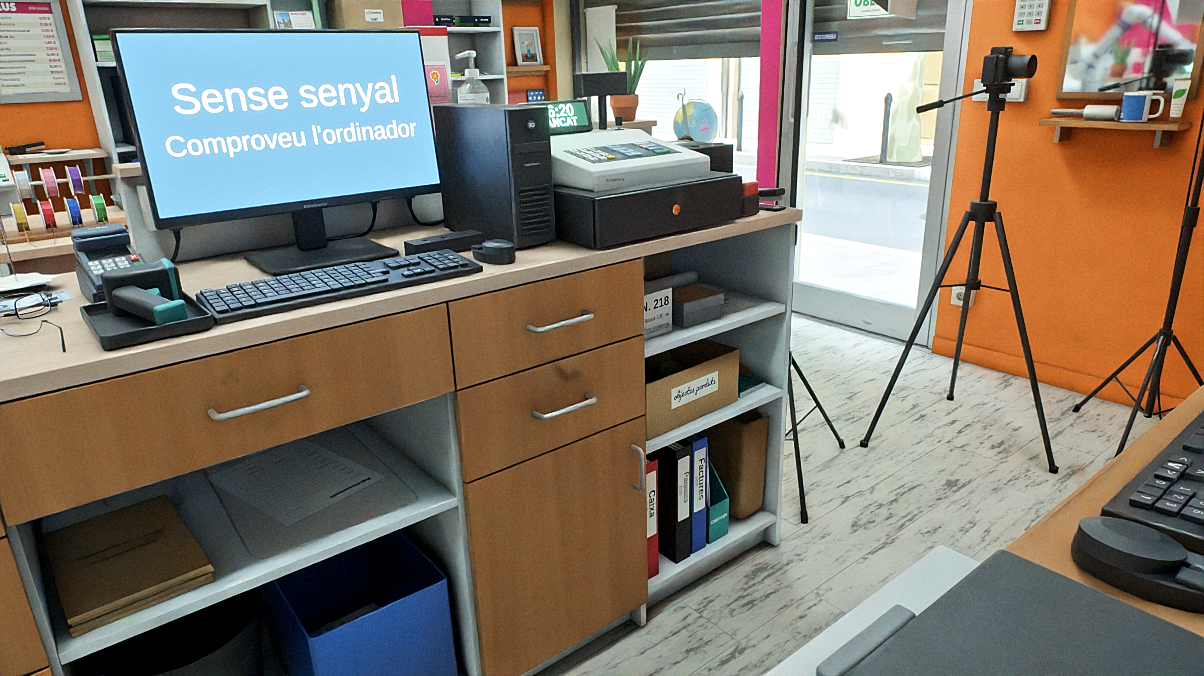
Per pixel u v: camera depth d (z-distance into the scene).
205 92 1.331
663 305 1.739
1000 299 3.252
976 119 3.161
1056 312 3.089
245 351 1.117
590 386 1.558
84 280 1.232
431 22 3.083
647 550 1.864
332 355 1.201
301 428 1.197
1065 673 0.400
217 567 1.256
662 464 1.899
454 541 1.503
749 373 2.091
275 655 1.684
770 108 3.948
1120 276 2.883
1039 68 2.936
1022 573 0.477
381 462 1.575
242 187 1.388
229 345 1.101
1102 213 2.882
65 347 1.034
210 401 1.103
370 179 1.530
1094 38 2.754
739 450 2.049
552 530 1.586
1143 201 2.771
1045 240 3.060
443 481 1.477
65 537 1.292
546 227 1.544
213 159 1.352
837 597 1.960
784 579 2.033
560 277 1.445
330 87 1.459
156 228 1.322
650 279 2.115
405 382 1.292
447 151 1.642
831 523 2.271
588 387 1.555
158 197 1.308
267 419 1.160
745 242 2.002
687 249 2.176
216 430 1.117
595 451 1.610
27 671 1.037
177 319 1.098
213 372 1.096
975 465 2.566
